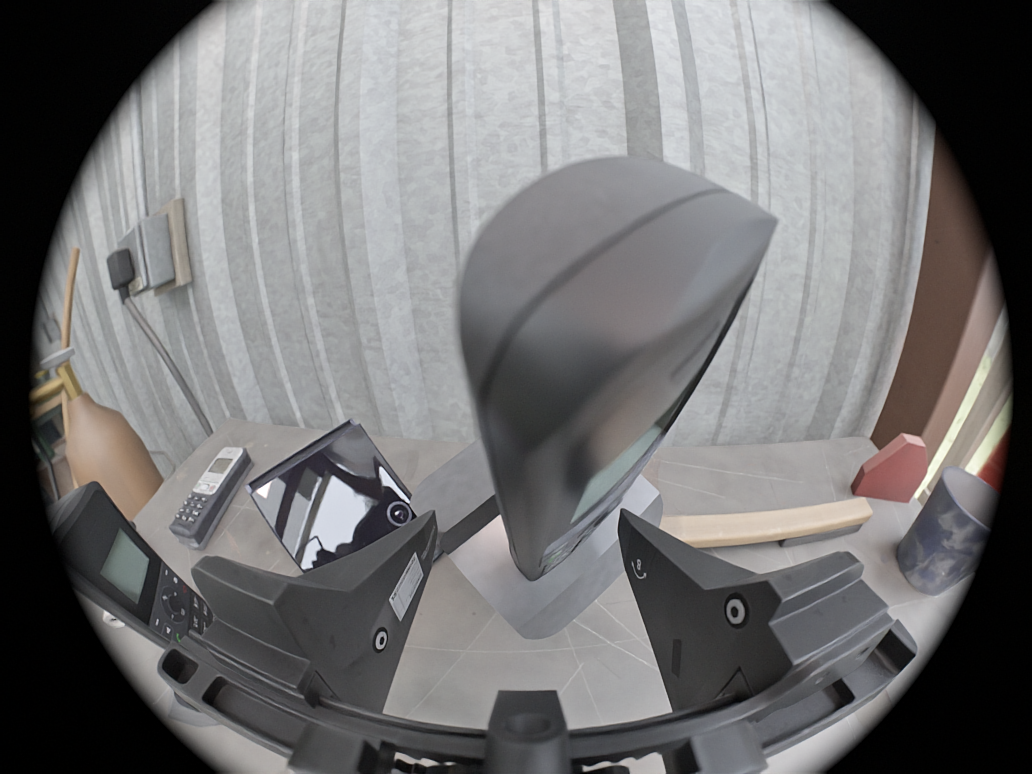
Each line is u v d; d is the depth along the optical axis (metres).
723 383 0.367
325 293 0.367
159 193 0.289
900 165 0.175
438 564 0.225
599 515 0.077
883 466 0.194
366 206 0.290
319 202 0.313
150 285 0.285
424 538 0.102
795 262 0.286
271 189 0.304
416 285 0.354
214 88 0.208
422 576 0.098
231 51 0.186
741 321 0.329
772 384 0.359
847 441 0.295
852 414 0.359
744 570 0.064
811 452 0.292
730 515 0.214
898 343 0.291
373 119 0.251
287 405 0.452
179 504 0.235
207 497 0.225
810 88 0.172
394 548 0.085
